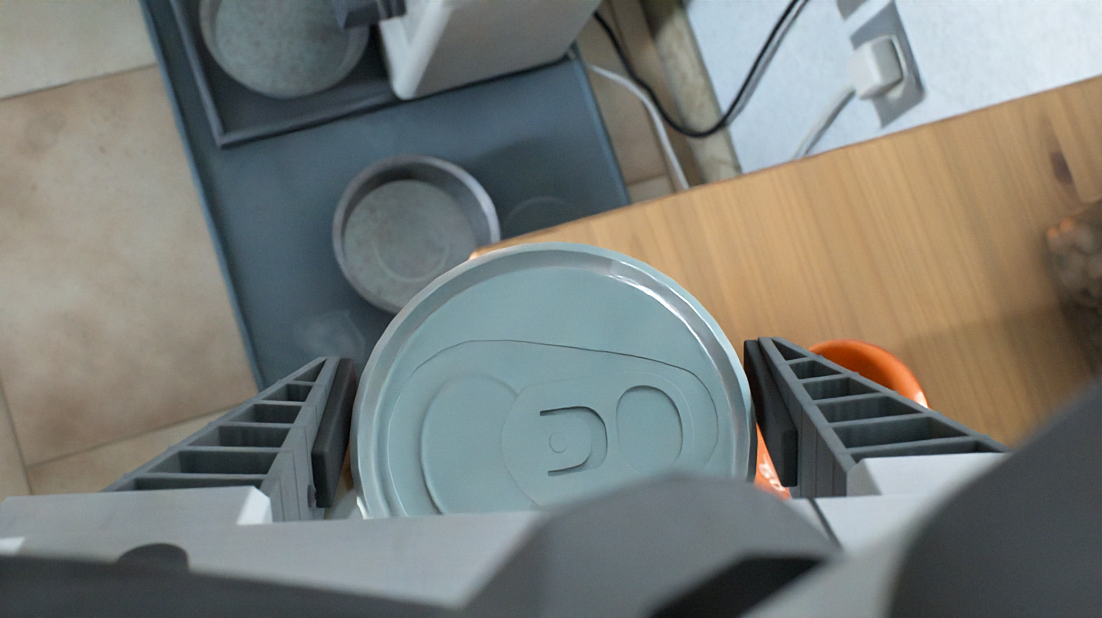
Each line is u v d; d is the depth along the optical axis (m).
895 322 0.654
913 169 0.670
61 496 0.146
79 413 1.324
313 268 1.391
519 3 1.252
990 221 0.674
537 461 0.194
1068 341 0.671
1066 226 0.653
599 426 0.196
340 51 1.418
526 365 0.198
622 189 1.470
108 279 1.352
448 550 0.123
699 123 1.467
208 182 1.385
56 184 1.358
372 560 0.122
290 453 0.167
